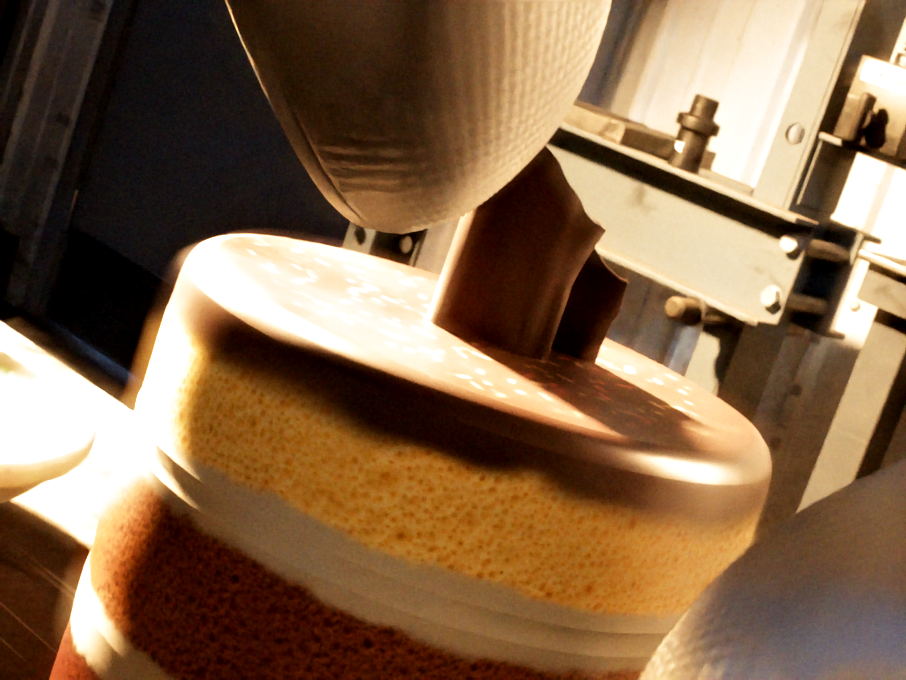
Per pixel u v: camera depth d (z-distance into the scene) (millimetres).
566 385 232
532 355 241
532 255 236
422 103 87
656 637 222
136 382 3699
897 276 1827
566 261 238
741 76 2820
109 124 3819
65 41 3921
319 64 87
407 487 207
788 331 2361
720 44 2848
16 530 327
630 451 211
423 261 3216
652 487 212
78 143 3858
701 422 239
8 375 349
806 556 62
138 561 226
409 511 207
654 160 2273
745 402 2316
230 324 218
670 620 224
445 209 95
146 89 3749
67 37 3918
